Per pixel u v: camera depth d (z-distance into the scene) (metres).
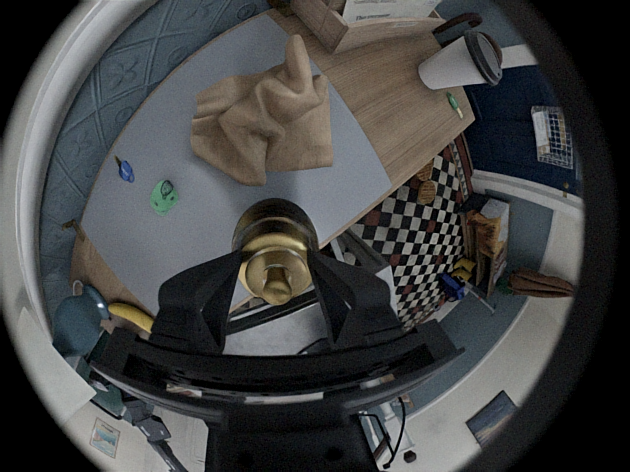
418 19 0.119
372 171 0.261
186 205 0.228
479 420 0.444
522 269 0.786
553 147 0.307
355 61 0.202
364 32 0.145
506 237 1.033
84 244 0.194
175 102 0.176
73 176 0.123
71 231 0.176
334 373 0.051
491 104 0.661
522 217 0.823
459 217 1.383
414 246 1.357
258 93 0.138
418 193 1.194
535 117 0.320
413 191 1.192
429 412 0.905
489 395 0.586
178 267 0.254
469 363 1.035
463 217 1.352
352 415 0.257
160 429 0.123
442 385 1.066
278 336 0.404
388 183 0.272
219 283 0.089
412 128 0.252
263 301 1.260
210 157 0.195
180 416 1.321
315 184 0.253
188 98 0.179
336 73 0.207
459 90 0.236
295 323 0.396
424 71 0.202
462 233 1.463
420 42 0.192
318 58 0.195
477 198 1.236
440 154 1.137
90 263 0.209
